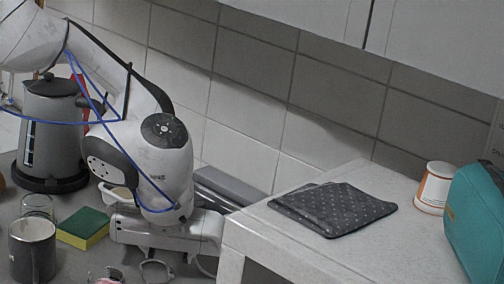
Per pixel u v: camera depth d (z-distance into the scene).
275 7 0.990
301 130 1.383
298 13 0.967
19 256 1.179
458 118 1.163
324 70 1.318
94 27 1.726
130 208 1.175
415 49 0.865
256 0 1.009
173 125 1.051
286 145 1.415
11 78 1.905
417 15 0.853
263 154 1.459
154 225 1.179
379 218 1.039
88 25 1.740
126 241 1.220
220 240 1.179
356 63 1.270
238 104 1.474
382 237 0.987
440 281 0.899
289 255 0.926
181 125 1.055
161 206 1.100
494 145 1.124
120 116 1.098
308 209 1.014
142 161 1.048
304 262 0.912
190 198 1.125
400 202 1.098
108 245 1.364
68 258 1.301
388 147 1.264
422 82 1.192
